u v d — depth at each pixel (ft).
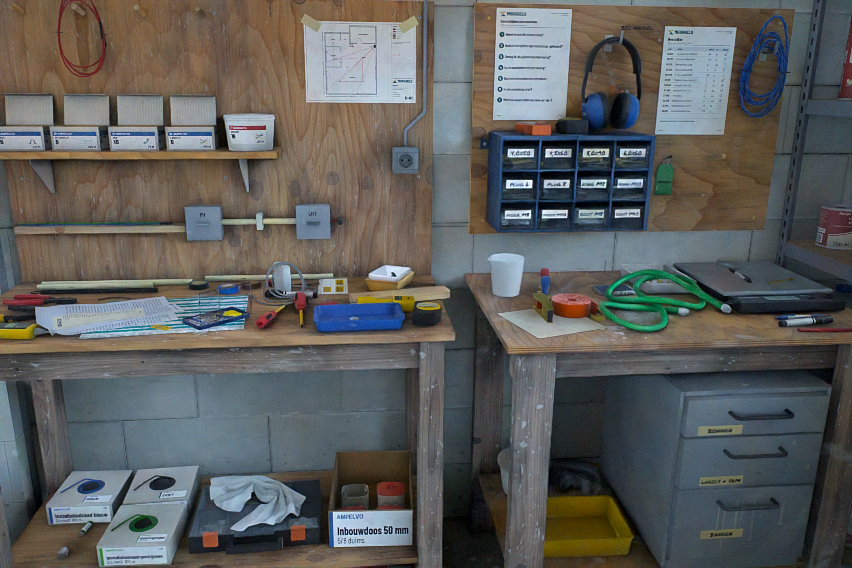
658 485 5.795
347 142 6.420
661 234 7.035
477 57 6.334
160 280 6.385
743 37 6.528
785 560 5.905
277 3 6.043
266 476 7.058
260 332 5.217
